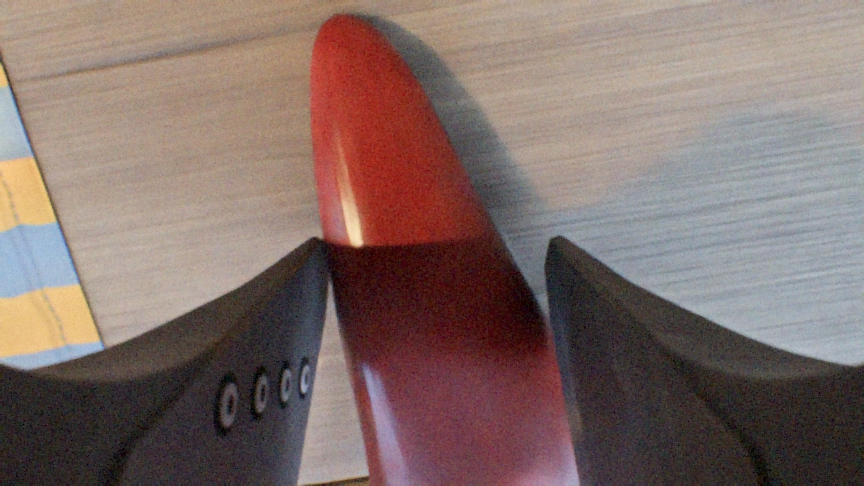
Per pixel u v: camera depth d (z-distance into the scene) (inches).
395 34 5.63
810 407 2.02
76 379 2.09
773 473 2.26
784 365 2.75
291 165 6.00
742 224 6.25
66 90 5.75
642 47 5.70
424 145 5.30
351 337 5.45
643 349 3.39
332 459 7.06
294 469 4.86
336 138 5.23
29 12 5.53
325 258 5.80
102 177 6.01
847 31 5.68
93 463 2.19
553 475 5.56
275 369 4.24
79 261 6.27
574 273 4.78
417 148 5.27
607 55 5.72
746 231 6.27
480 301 5.36
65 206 6.09
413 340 5.28
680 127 5.93
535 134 5.94
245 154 5.96
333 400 6.82
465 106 5.84
